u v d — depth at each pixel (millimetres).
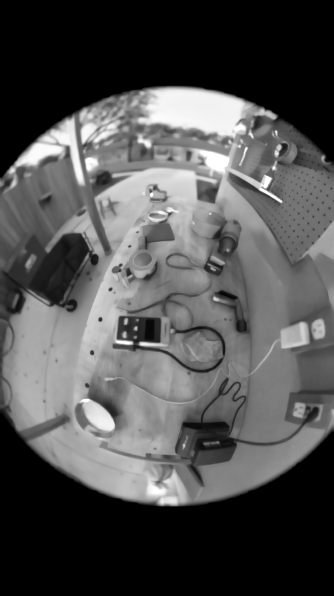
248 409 259
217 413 265
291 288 239
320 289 141
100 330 357
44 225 1454
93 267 1531
